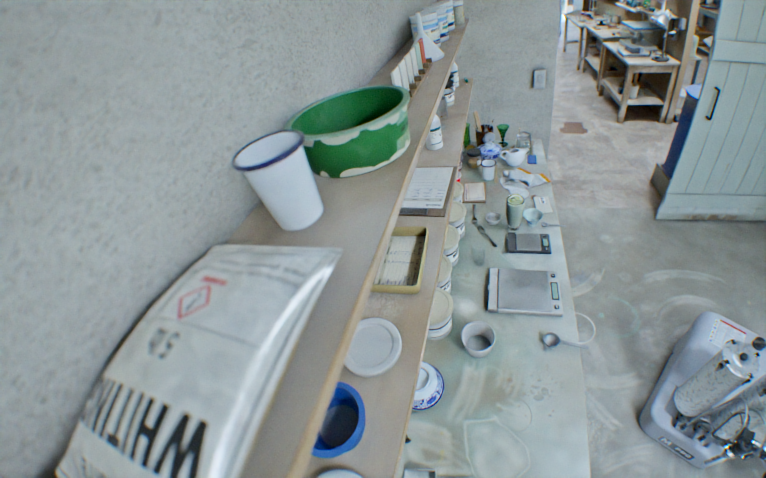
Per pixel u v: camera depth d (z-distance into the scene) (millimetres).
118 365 184
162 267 295
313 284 236
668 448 1179
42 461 167
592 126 3540
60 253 206
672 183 2028
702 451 1013
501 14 1683
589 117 3720
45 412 180
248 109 404
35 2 164
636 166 2815
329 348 234
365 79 768
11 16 151
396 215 361
